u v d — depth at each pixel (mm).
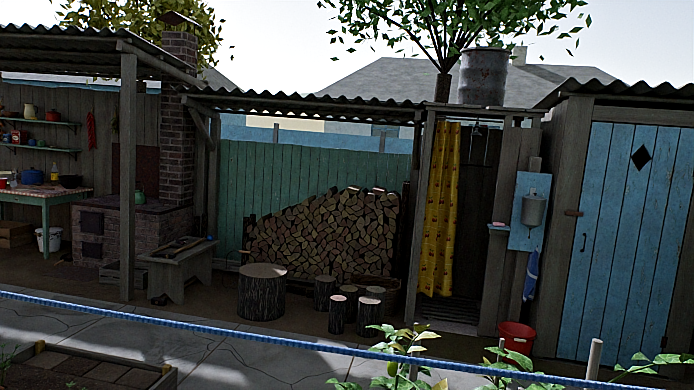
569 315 3574
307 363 3328
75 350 2895
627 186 3372
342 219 4740
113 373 2724
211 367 3177
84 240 4947
